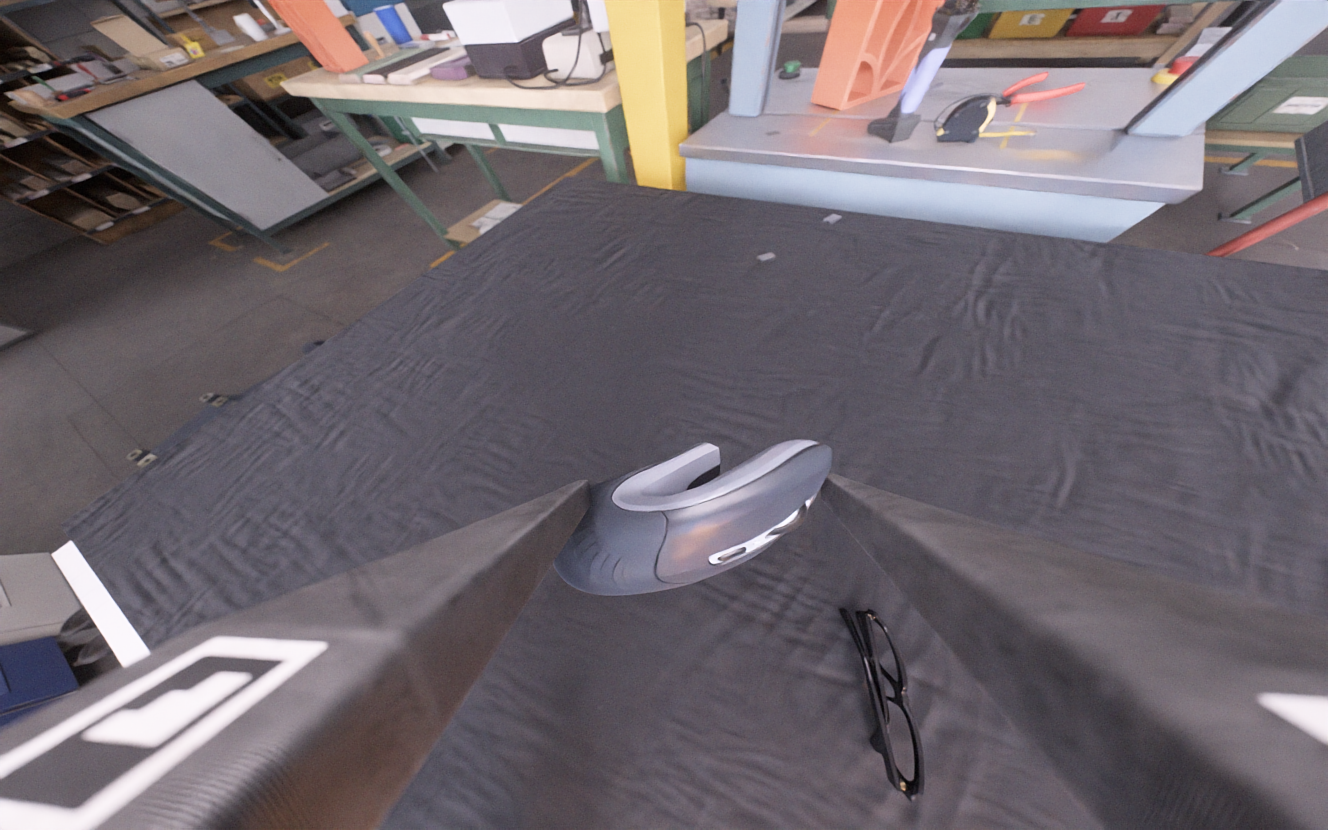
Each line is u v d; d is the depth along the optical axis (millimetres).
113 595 397
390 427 480
